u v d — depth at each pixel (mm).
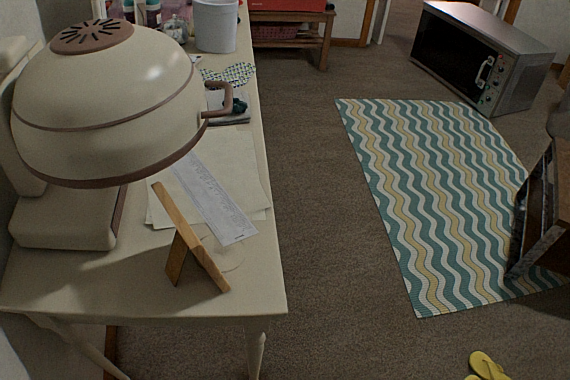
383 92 2505
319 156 1994
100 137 440
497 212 1792
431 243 1633
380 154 2038
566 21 2862
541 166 1716
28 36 707
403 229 1682
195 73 550
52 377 707
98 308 571
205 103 573
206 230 711
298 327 1324
